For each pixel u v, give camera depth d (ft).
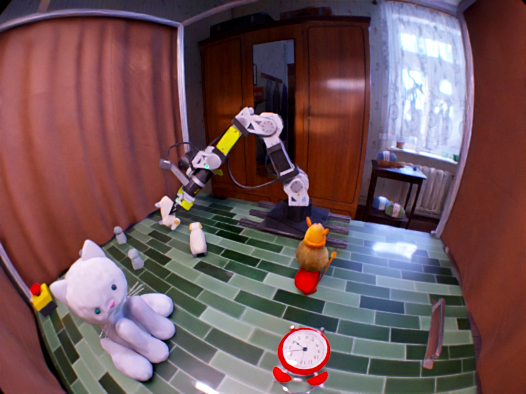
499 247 0.711
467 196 1.340
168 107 2.419
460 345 0.642
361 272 1.515
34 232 0.982
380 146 6.126
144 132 2.185
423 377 0.579
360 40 3.322
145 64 1.820
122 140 1.879
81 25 0.788
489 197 0.966
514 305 0.384
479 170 1.134
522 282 0.382
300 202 1.999
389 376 0.679
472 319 2.253
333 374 0.783
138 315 0.854
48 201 1.127
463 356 0.553
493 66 0.566
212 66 5.202
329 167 5.158
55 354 0.515
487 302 0.682
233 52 4.742
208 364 0.862
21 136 0.723
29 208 0.935
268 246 1.910
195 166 1.927
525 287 0.337
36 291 0.739
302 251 1.184
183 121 2.634
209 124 6.196
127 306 0.872
